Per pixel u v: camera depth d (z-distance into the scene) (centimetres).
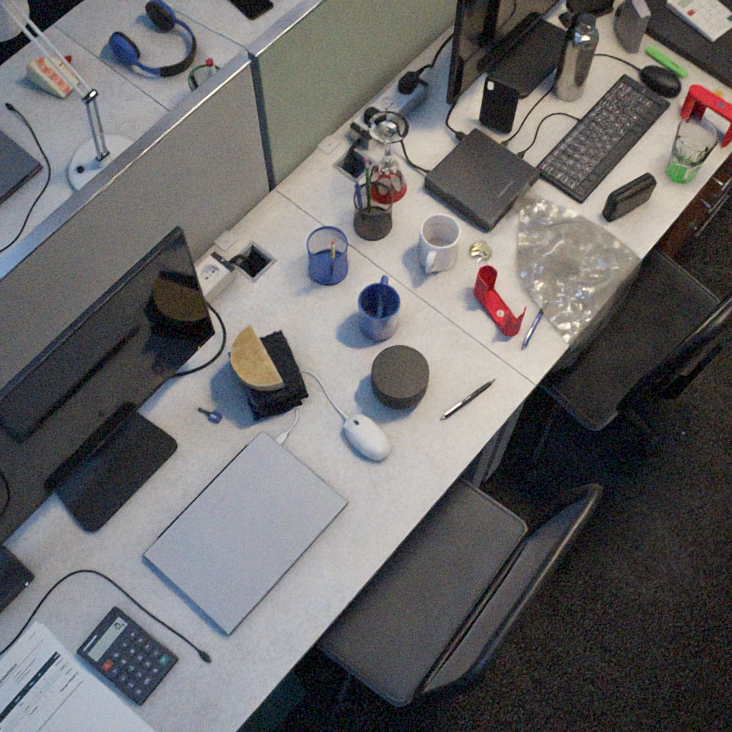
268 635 167.4
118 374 159.5
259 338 181.8
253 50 169.1
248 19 224.4
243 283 195.7
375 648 192.9
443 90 215.6
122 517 176.1
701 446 259.4
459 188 200.1
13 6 175.2
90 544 174.0
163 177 169.8
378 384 178.2
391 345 190.0
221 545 172.1
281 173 204.3
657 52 218.4
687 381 209.5
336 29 184.6
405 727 230.6
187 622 168.4
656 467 257.1
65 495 176.3
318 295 194.5
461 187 200.2
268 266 197.0
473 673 141.9
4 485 151.7
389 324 184.3
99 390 157.7
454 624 195.9
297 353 189.4
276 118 188.1
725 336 272.8
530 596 145.8
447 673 168.0
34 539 174.4
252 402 178.8
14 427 143.4
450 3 216.6
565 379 217.0
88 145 207.6
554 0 210.7
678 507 252.5
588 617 241.1
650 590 243.7
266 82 176.9
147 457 179.3
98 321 144.0
